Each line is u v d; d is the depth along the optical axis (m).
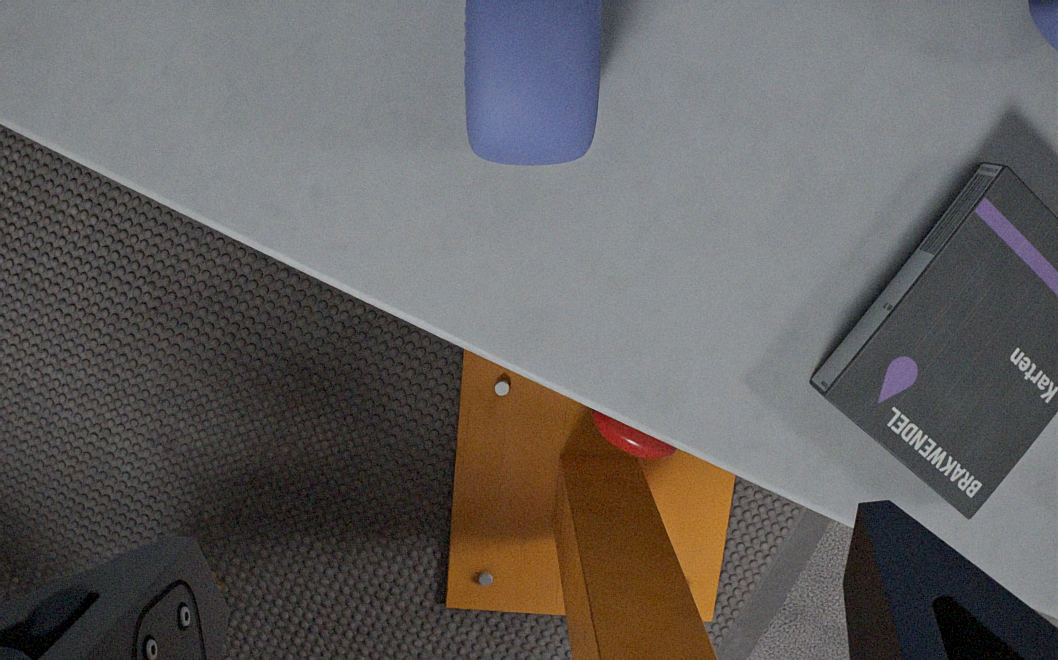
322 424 1.341
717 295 0.301
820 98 0.291
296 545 1.373
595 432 1.340
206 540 1.364
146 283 1.297
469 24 0.233
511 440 1.338
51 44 0.280
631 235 0.297
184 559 0.125
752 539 1.393
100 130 0.285
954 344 0.290
